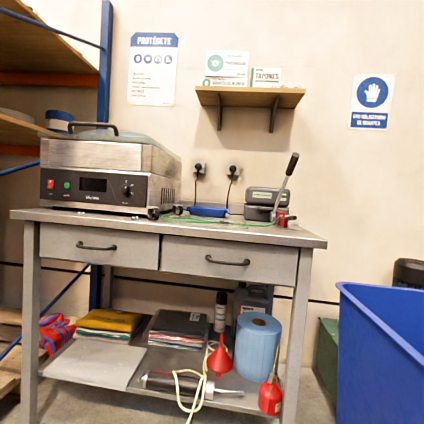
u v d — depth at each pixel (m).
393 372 0.500
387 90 1.326
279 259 0.791
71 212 0.928
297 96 1.215
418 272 1.158
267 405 0.827
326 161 1.388
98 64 1.508
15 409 1.064
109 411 1.089
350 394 0.677
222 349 1.085
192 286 1.539
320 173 1.396
